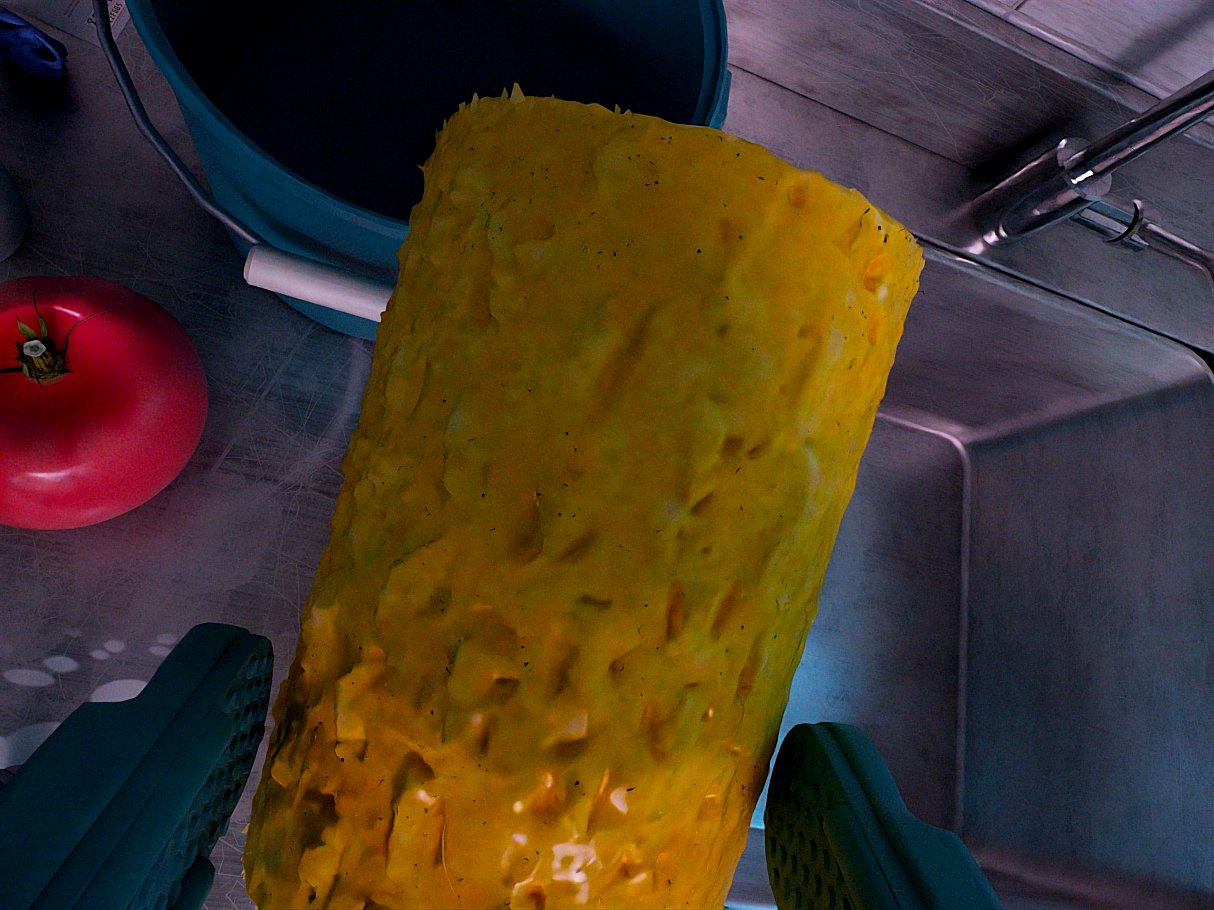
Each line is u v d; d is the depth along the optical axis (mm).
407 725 111
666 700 111
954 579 830
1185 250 527
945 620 814
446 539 111
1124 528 686
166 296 388
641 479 107
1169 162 562
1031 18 499
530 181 110
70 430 291
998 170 598
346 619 121
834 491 123
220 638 118
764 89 551
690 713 113
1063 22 497
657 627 110
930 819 755
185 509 369
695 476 108
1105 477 715
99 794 87
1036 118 545
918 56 513
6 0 395
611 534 108
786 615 123
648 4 367
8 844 79
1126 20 489
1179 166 564
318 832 117
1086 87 514
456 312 115
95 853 80
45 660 337
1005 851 707
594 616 108
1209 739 583
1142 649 645
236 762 121
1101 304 617
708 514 109
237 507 377
